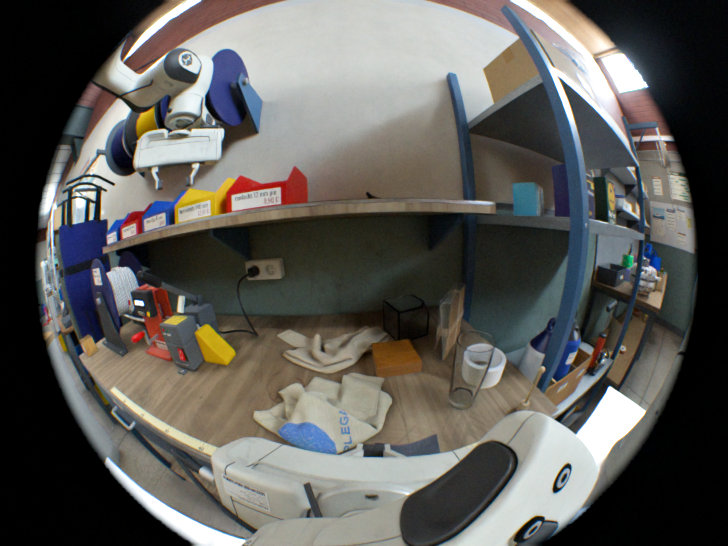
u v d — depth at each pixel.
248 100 0.461
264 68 0.528
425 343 0.529
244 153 0.609
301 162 0.638
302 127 0.611
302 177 0.563
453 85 0.566
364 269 0.728
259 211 0.408
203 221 0.397
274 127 0.600
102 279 0.262
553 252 0.791
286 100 0.580
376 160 0.658
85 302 0.265
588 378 0.451
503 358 0.344
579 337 0.380
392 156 0.658
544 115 0.357
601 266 0.840
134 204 0.565
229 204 0.413
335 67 0.562
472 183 0.652
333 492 0.052
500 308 0.814
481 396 0.307
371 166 0.661
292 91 0.573
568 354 0.387
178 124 0.231
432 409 0.302
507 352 0.880
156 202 0.441
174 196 0.601
